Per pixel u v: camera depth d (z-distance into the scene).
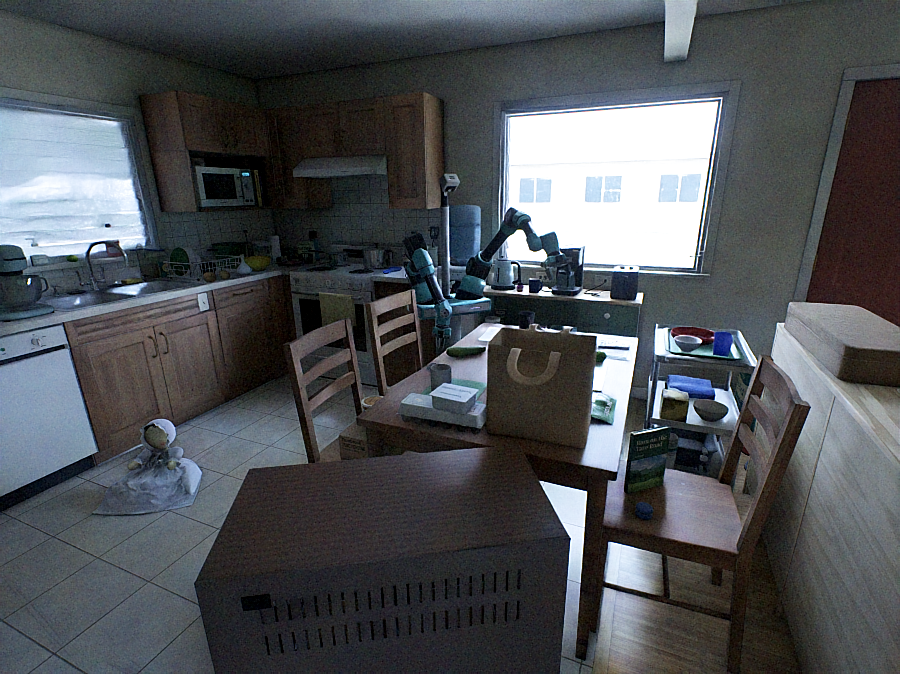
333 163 3.442
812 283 2.809
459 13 2.574
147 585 1.825
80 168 2.924
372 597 0.888
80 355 2.434
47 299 2.652
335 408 3.322
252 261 3.502
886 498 1.055
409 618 1.172
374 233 3.922
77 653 1.556
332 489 1.074
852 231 2.666
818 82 2.536
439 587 0.905
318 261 4.071
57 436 2.384
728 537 1.411
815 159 2.635
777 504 1.793
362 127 3.344
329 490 1.070
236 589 0.836
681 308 3.140
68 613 1.706
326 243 4.150
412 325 2.686
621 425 1.488
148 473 2.409
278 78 3.872
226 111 3.304
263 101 3.996
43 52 2.618
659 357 2.033
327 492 1.063
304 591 0.860
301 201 3.743
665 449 1.619
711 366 1.958
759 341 3.010
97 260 2.924
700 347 2.204
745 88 2.669
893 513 1.020
